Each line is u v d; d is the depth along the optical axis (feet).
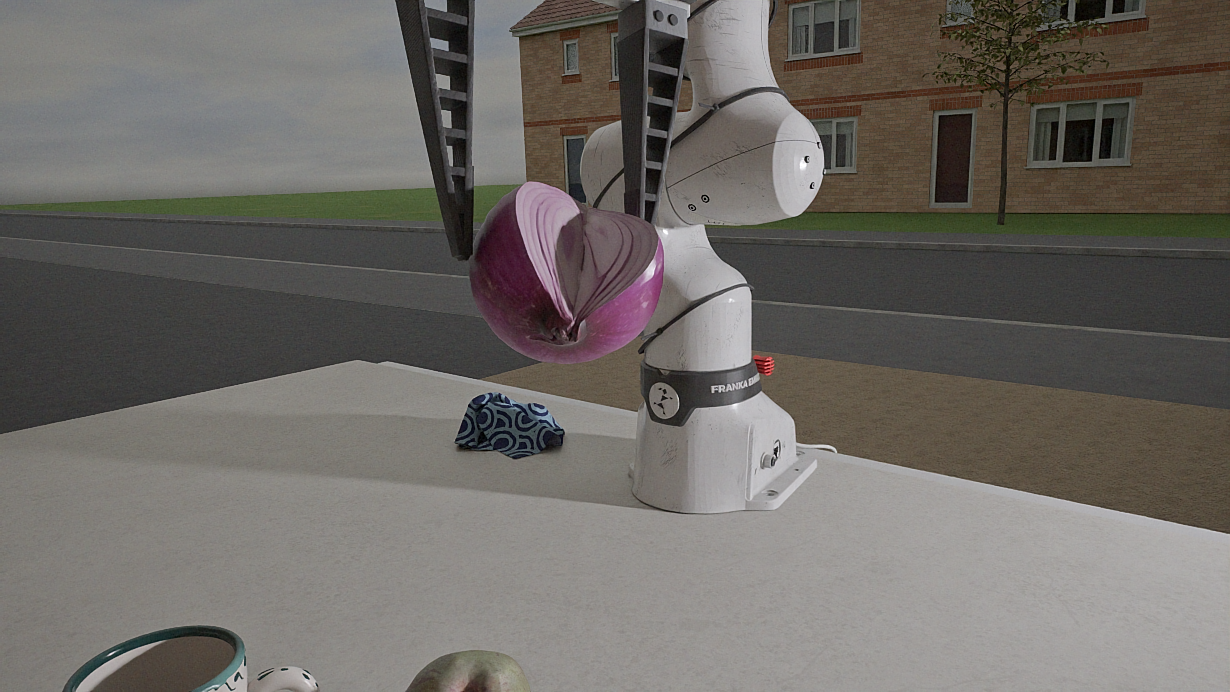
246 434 3.835
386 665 1.997
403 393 4.464
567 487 3.070
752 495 2.825
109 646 2.126
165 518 2.913
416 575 2.436
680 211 2.719
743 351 2.807
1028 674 1.892
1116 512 2.750
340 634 2.138
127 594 2.388
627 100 1.163
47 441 3.831
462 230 1.002
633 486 3.004
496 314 0.992
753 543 2.572
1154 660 1.935
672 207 2.719
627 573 2.407
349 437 3.741
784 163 2.477
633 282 0.980
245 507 2.984
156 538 2.753
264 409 4.240
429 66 0.969
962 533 2.602
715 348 2.742
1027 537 2.564
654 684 1.890
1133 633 2.044
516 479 3.166
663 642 2.054
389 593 2.337
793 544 2.558
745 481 2.805
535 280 0.950
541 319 0.958
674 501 2.818
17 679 2.003
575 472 3.220
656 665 1.961
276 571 2.492
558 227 1.047
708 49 2.595
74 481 3.306
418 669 1.976
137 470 3.406
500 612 2.217
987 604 2.188
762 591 2.283
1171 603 2.175
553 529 2.716
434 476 3.225
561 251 1.023
